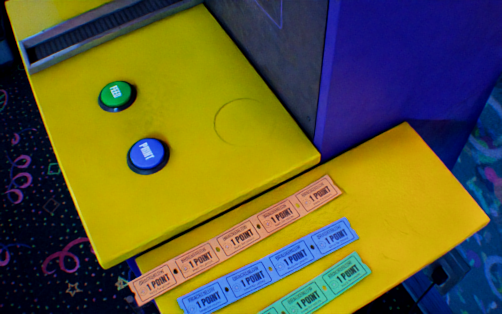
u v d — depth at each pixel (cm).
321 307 51.5
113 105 63.2
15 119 180.6
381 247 55.0
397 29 48.7
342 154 61.7
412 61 55.0
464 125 79.4
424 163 60.8
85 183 57.8
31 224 156.8
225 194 56.7
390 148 62.1
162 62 67.9
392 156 61.4
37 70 67.6
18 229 155.8
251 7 59.0
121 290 144.9
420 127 70.0
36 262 149.6
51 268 148.6
